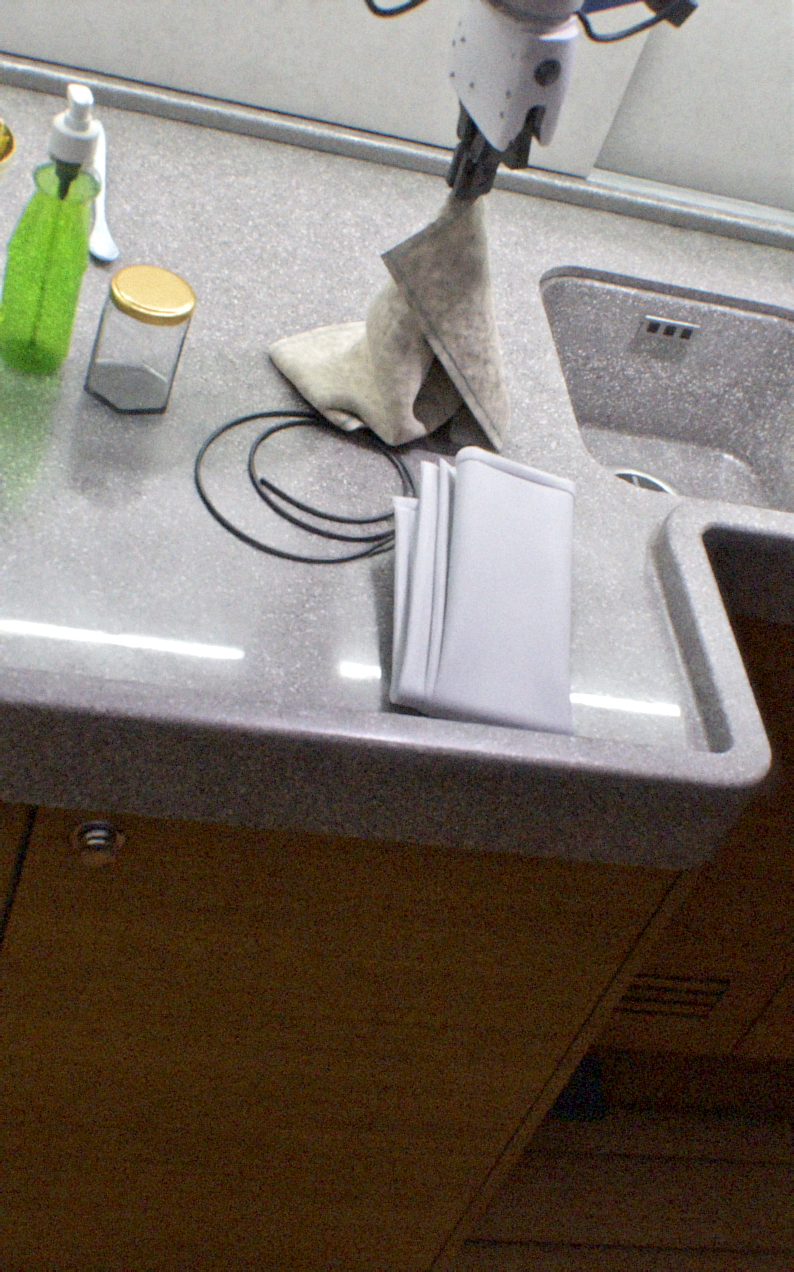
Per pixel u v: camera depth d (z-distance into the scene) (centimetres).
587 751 132.9
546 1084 163.8
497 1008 154.2
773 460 198.4
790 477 194.5
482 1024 155.6
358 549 145.5
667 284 188.4
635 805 135.2
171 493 143.5
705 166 196.7
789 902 199.3
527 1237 215.2
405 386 152.2
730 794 135.7
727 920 200.2
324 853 137.2
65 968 143.3
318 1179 170.3
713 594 150.0
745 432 200.6
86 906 138.3
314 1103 161.1
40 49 176.4
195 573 138.1
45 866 134.4
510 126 136.9
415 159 187.6
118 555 136.9
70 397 147.8
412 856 138.7
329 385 154.4
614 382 194.8
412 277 149.4
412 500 145.3
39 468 140.9
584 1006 155.5
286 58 180.1
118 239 164.9
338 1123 163.9
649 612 150.9
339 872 139.0
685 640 148.3
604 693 142.4
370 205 181.6
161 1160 164.7
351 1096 161.1
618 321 189.7
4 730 121.9
